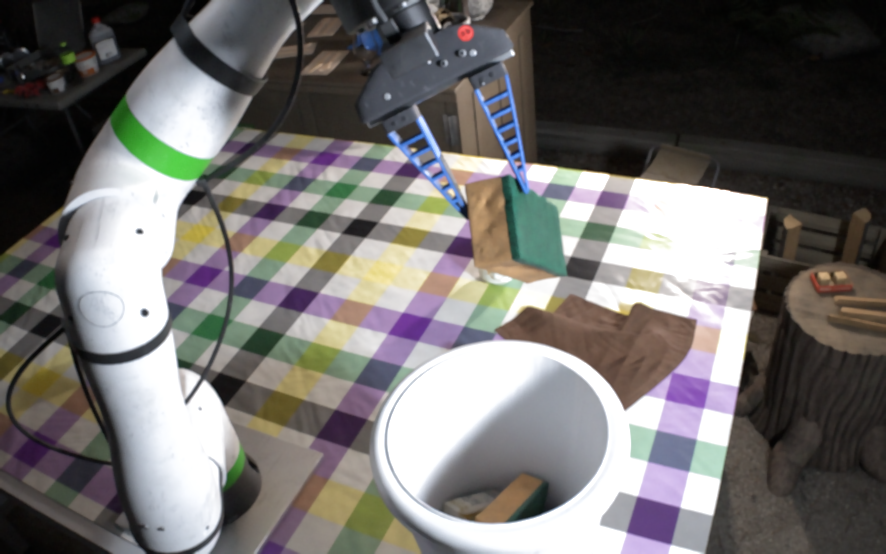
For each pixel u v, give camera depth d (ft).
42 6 10.896
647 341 4.343
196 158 2.540
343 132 7.686
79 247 2.078
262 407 4.360
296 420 4.251
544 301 4.865
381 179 6.366
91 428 4.337
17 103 10.006
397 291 5.114
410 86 2.018
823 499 6.233
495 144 8.169
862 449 6.319
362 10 1.880
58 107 9.675
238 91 2.449
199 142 2.491
